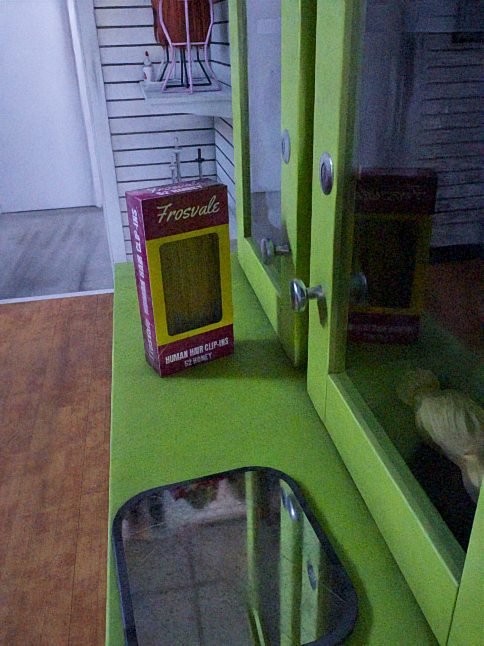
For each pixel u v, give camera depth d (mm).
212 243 649
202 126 2791
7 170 4504
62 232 4143
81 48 2602
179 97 1935
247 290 878
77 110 4406
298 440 554
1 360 2519
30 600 1439
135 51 2591
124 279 933
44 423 2098
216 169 2897
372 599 398
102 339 2663
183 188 604
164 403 617
